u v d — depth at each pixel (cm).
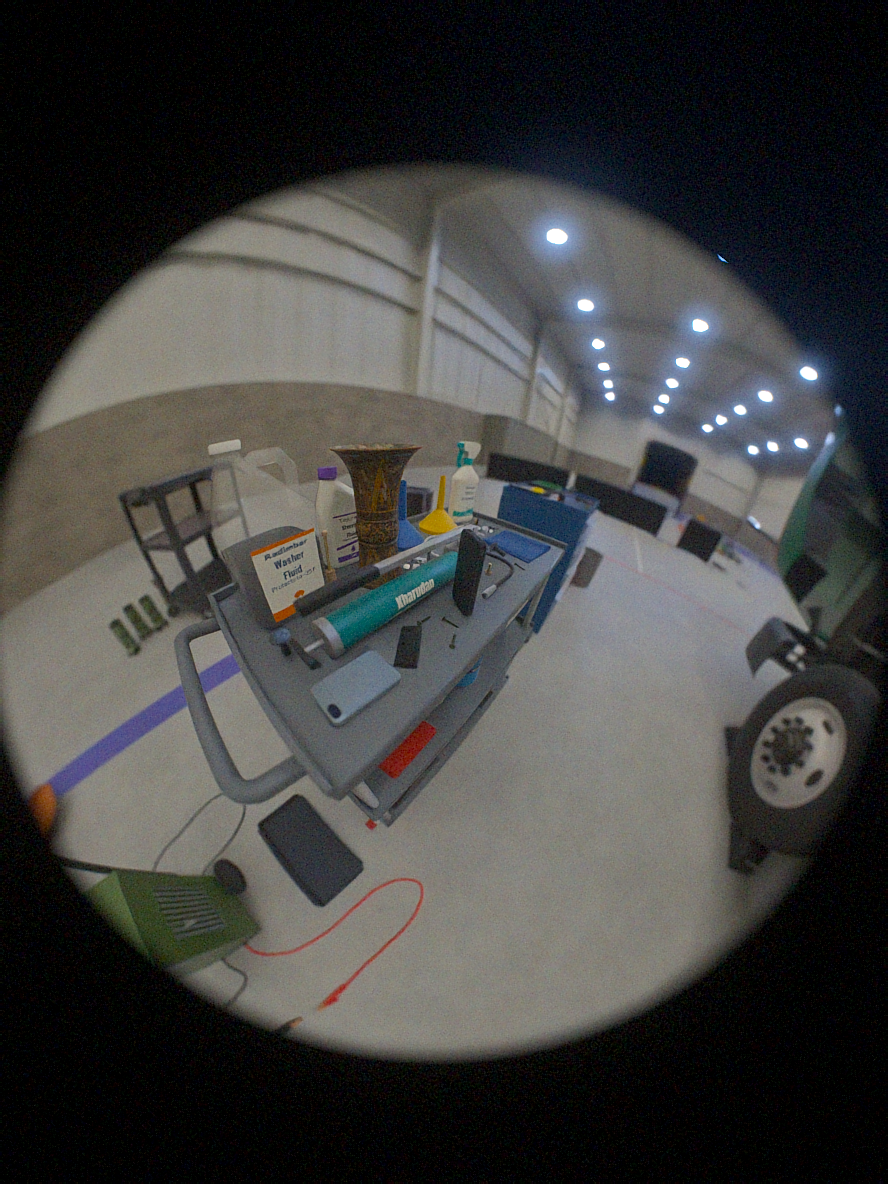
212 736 20.4
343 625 31.4
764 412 555.6
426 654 35.6
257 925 33.6
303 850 62.9
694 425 1362.4
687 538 441.9
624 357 950.7
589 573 219.7
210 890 32.5
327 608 41.4
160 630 129.9
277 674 29.7
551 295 583.3
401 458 32.9
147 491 78.1
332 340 367.4
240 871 49.2
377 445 39.3
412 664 32.9
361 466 32.1
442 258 334.0
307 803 75.8
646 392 1343.3
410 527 61.0
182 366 195.0
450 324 539.8
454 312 512.7
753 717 80.2
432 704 30.2
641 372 1022.5
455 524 74.1
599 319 630.0
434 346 560.4
